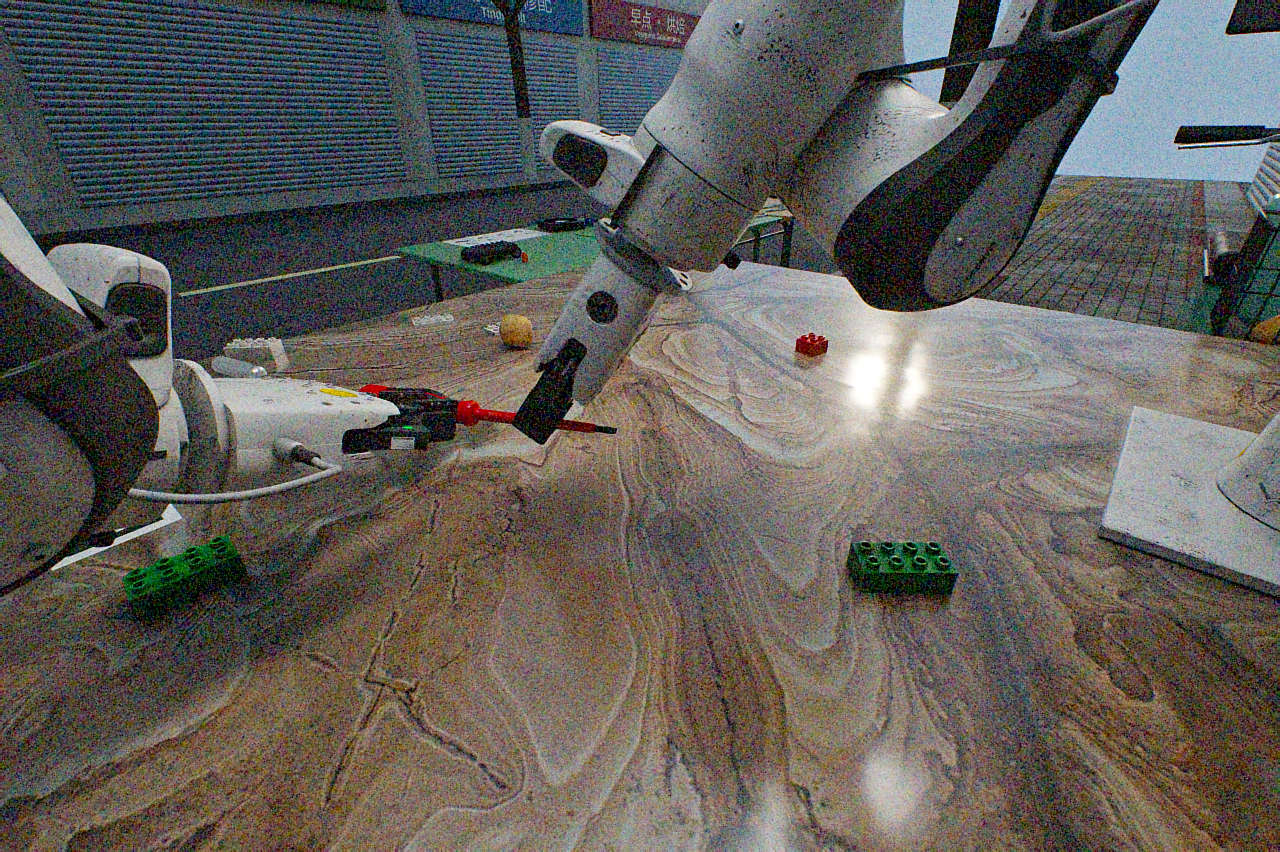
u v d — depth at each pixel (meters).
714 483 0.515
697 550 0.434
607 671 0.339
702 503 0.488
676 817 0.268
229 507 0.490
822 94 0.288
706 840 0.259
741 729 0.306
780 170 0.327
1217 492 0.473
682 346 0.830
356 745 0.300
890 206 0.280
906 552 0.401
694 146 0.301
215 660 0.349
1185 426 0.574
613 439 0.588
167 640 0.363
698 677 0.335
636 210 0.323
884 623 0.369
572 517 0.473
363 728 0.309
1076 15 0.231
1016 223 0.283
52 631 0.371
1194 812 0.267
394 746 0.300
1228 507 0.455
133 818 0.269
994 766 0.287
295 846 0.258
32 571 0.145
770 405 0.655
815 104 0.290
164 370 0.250
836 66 0.279
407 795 0.278
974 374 0.728
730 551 0.433
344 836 0.262
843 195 0.309
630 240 0.345
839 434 0.593
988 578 0.405
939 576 0.384
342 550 0.439
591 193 0.332
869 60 0.305
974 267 0.291
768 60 0.273
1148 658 0.343
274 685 0.333
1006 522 0.460
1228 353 0.784
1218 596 0.387
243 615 0.381
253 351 0.794
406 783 0.283
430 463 0.550
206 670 0.343
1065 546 0.434
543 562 0.424
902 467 0.535
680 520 0.467
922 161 0.273
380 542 0.447
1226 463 0.512
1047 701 0.319
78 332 0.133
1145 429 0.570
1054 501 0.485
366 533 0.457
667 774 0.285
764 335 0.869
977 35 3.385
